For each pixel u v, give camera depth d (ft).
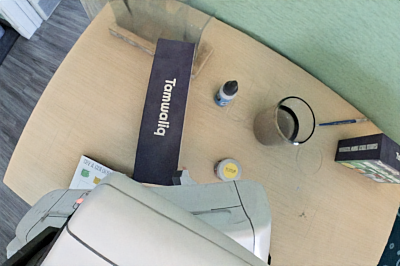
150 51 1.086
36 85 3.842
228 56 1.198
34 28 3.913
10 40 3.840
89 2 1.620
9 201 3.404
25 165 0.953
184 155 1.085
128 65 1.111
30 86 3.817
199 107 1.131
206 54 1.110
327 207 1.156
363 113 1.344
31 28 3.816
